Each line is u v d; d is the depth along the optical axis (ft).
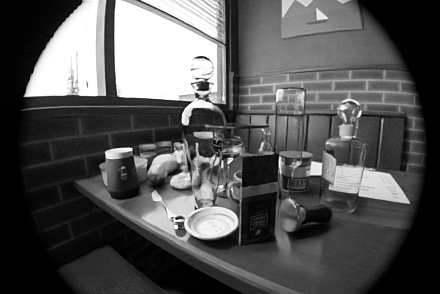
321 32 3.661
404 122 2.928
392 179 1.748
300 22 3.846
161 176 1.694
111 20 2.094
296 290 0.647
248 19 4.527
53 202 1.718
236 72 4.884
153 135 2.804
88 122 1.985
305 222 1.008
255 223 0.930
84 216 2.023
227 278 0.774
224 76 4.592
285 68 4.292
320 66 3.793
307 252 0.854
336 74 3.682
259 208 0.919
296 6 3.803
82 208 2.000
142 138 2.644
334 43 3.602
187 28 3.321
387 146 3.101
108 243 2.305
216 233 0.989
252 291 0.708
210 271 0.827
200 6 3.419
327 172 1.207
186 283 3.190
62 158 1.782
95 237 2.147
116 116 2.273
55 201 1.737
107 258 1.920
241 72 4.934
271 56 4.414
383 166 3.156
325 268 0.742
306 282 0.680
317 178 1.908
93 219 2.121
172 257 3.425
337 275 0.693
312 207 1.063
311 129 3.874
